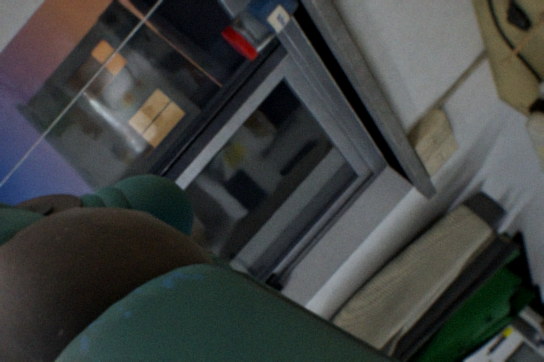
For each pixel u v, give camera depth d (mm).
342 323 1959
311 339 53
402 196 1812
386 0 1291
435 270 1879
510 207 2327
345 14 1244
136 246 62
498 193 2188
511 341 3446
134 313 55
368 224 1827
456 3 1433
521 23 1338
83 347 55
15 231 67
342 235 1844
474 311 2206
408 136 1627
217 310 55
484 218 1876
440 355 2237
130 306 56
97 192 131
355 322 1960
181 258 63
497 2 1378
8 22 868
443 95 1622
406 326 1933
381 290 1944
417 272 1902
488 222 1873
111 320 55
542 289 3213
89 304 58
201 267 61
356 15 1264
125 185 129
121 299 57
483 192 1905
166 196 128
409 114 1581
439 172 1848
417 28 1402
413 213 1901
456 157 1857
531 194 2375
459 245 1877
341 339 54
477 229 1875
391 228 1873
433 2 1383
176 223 128
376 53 1369
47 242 62
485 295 2202
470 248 1874
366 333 1932
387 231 1869
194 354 51
